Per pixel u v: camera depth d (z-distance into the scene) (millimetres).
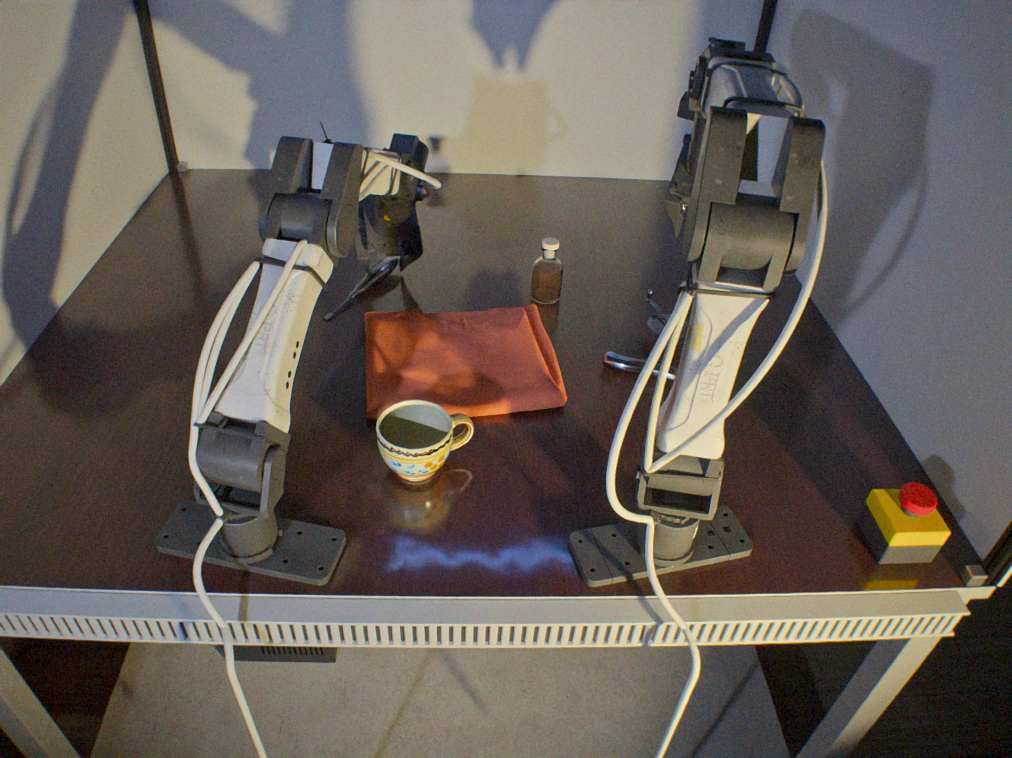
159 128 1510
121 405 967
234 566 770
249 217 1412
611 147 1592
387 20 1415
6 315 995
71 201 1164
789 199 565
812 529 850
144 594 743
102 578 751
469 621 740
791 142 556
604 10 1415
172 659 1362
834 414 1019
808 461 941
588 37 1447
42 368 1020
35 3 1021
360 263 1188
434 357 1067
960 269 868
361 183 864
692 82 774
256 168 1595
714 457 719
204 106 1505
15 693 927
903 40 977
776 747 1278
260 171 1588
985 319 822
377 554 797
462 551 805
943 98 894
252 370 737
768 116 575
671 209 931
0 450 888
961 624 1762
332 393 1007
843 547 830
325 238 777
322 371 1044
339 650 1400
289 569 763
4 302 989
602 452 939
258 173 1579
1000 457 794
